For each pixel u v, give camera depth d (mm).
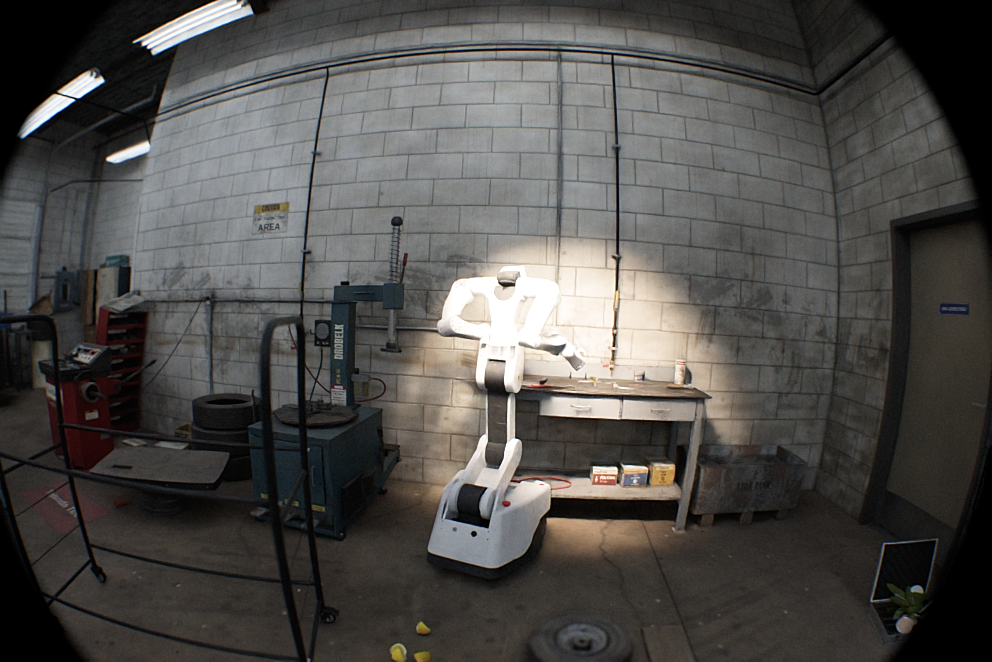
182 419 3621
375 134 3190
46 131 4222
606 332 3096
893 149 1875
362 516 2685
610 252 3051
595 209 3041
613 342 3026
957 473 1420
